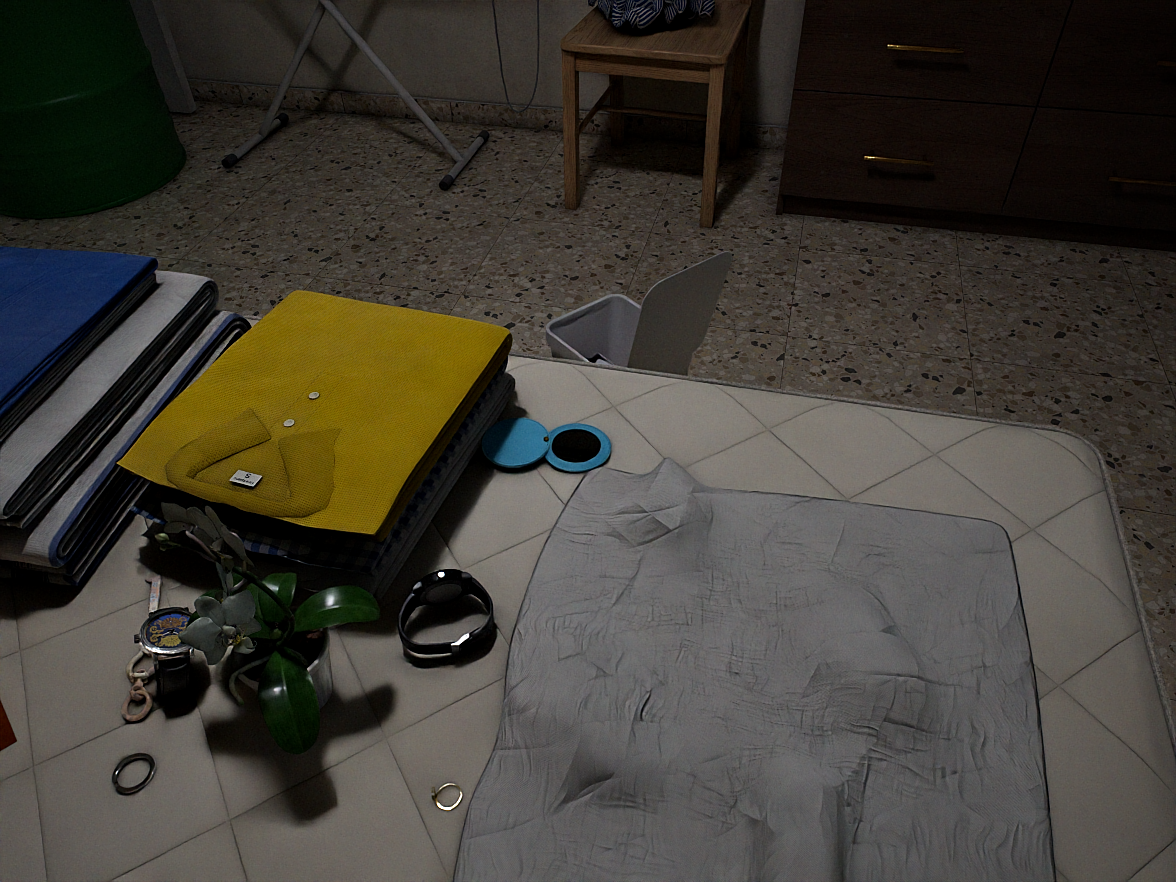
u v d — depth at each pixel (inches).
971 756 24.49
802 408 35.98
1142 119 78.05
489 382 34.59
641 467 33.63
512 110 111.06
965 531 30.68
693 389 37.10
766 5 95.76
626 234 91.56
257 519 28.70
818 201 92.21
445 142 102.23
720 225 92.52
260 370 31.89
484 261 88.20
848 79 82.02
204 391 31.15
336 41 111.24
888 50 79.47
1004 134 81.84
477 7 103.83
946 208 87.99
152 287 35.85
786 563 29.71
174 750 25.37
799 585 28.38
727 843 22.85
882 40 79.03
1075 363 73.71
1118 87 76.82
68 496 29.60
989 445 34.09
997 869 22.26
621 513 30.73
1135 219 84.07
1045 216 86.04
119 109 94.80
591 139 109.33
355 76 113.86
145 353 33.05
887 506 31.74
